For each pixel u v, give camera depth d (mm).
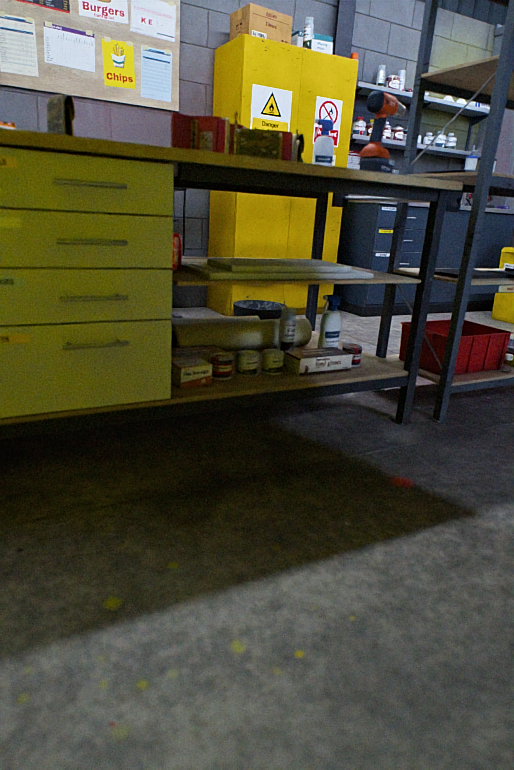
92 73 3290
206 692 863
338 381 1829
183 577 1126
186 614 1025
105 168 1258
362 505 1451
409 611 1070
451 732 822
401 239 2205
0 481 1455
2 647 924
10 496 1386
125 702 837
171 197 1353
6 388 1308
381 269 4062
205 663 917
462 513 1443
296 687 882
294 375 1846
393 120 4443
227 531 1296
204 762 754
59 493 1414
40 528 1261
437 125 4673
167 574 1132
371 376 1896
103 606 1031
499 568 1222
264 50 3302
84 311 1339
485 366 2239
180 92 3580
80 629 973
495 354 2243
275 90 3414
